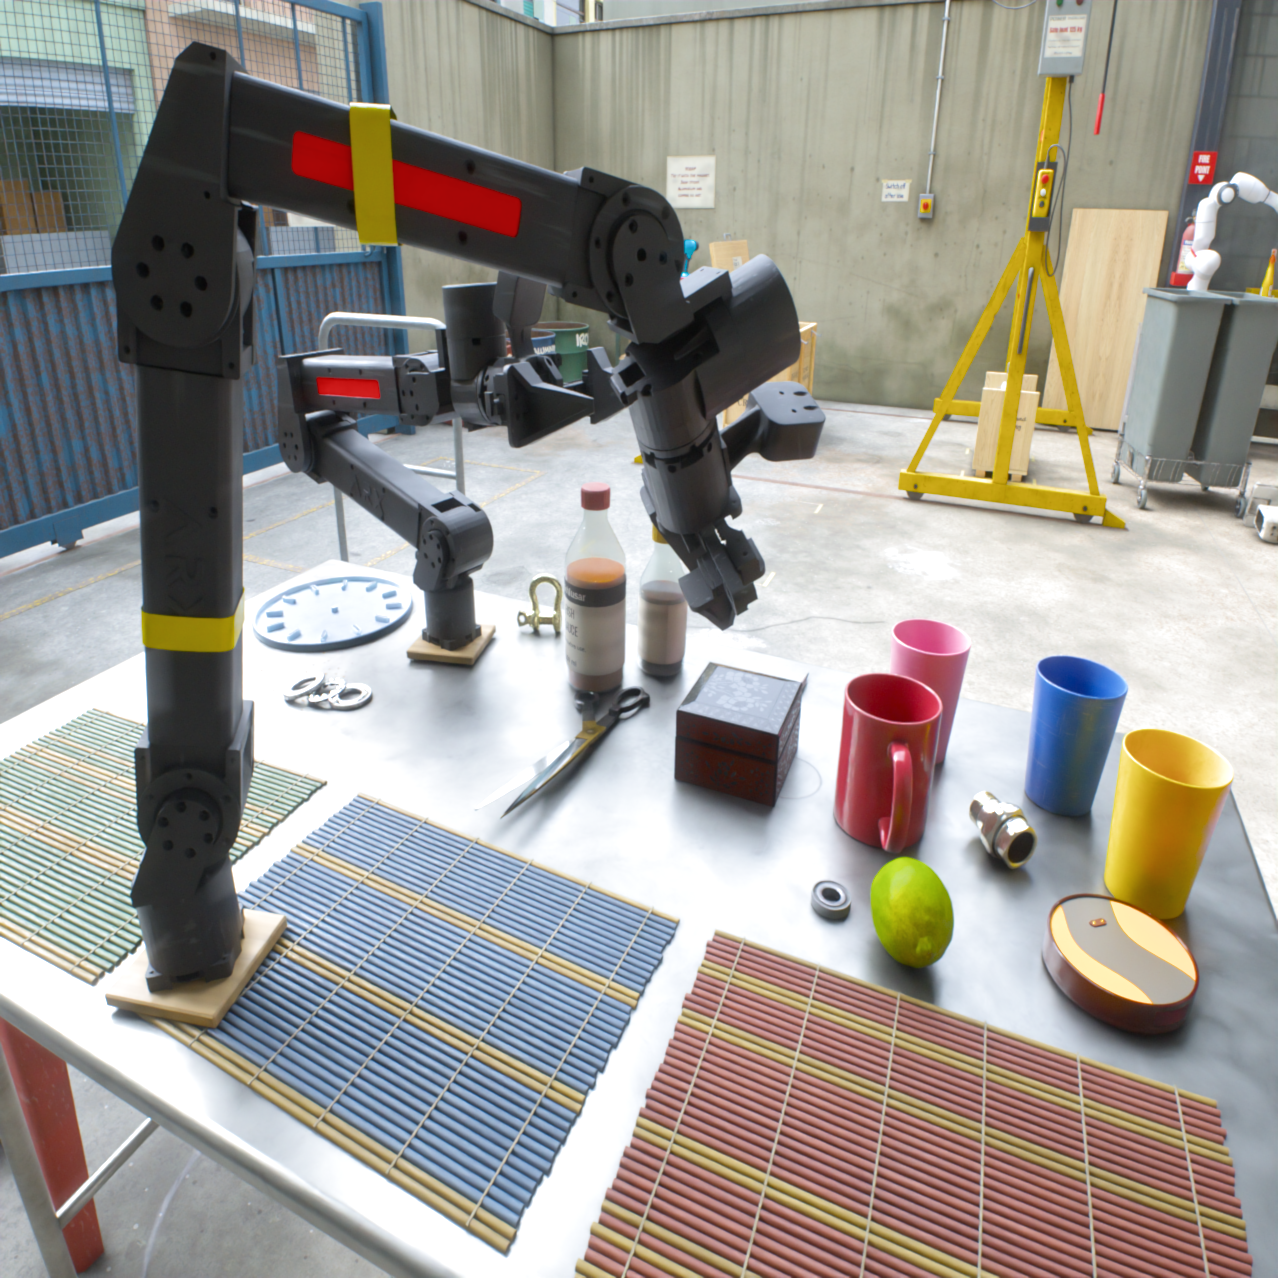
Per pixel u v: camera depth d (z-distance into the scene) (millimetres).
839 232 6358
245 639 1018
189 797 495
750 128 6405
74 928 599
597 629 876
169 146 385
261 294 4419
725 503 581
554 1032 527
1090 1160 457
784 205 6468
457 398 841
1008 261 5939
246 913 600
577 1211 435
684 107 6566
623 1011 542
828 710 880
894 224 6180
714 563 576
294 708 876
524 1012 542
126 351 421
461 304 803
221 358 437
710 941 593
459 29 5748
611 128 6860
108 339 3698
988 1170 452
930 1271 410
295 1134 470
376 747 812
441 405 862
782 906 629
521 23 6418
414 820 709
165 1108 486
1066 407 5920
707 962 577
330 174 423
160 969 536
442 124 5725
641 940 594
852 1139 468
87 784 752
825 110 6147
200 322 412
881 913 567
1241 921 618
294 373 990
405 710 874
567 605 887
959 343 6234
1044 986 566
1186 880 606
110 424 3764
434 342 5974
